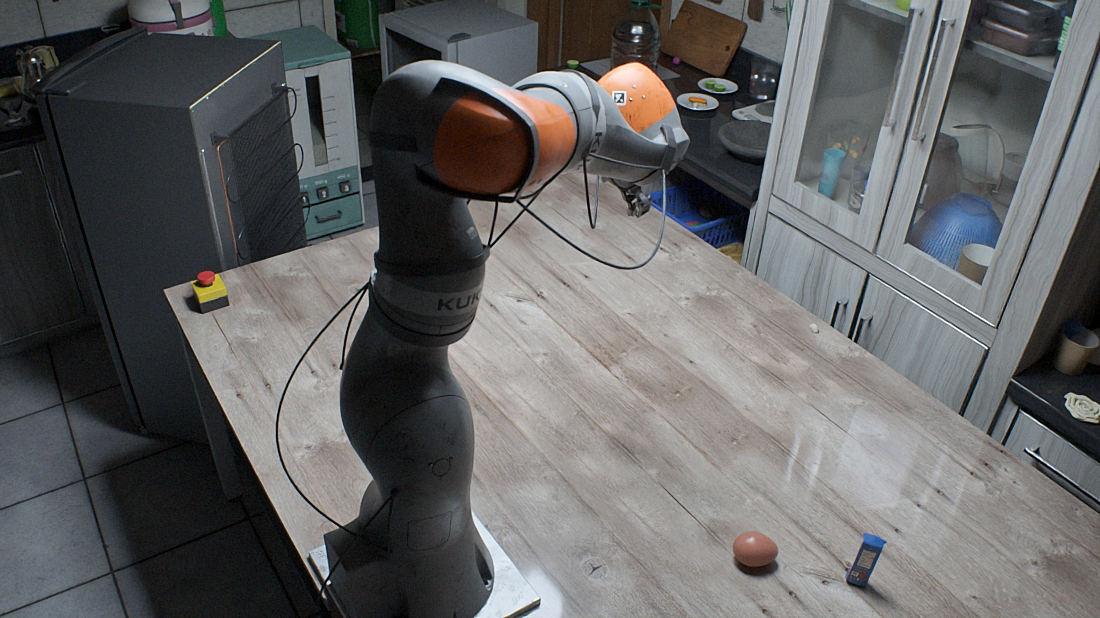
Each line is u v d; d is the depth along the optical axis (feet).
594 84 3.742
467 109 3.024
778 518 5.073
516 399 5.887
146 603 7.135
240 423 5.606
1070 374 5.850
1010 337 5.770
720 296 6.953
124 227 7.162
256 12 11.177
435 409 3.678
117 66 7.063
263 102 7.469
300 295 6.807
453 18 11.358
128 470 8.388
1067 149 5.024
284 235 7.970
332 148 11.353
